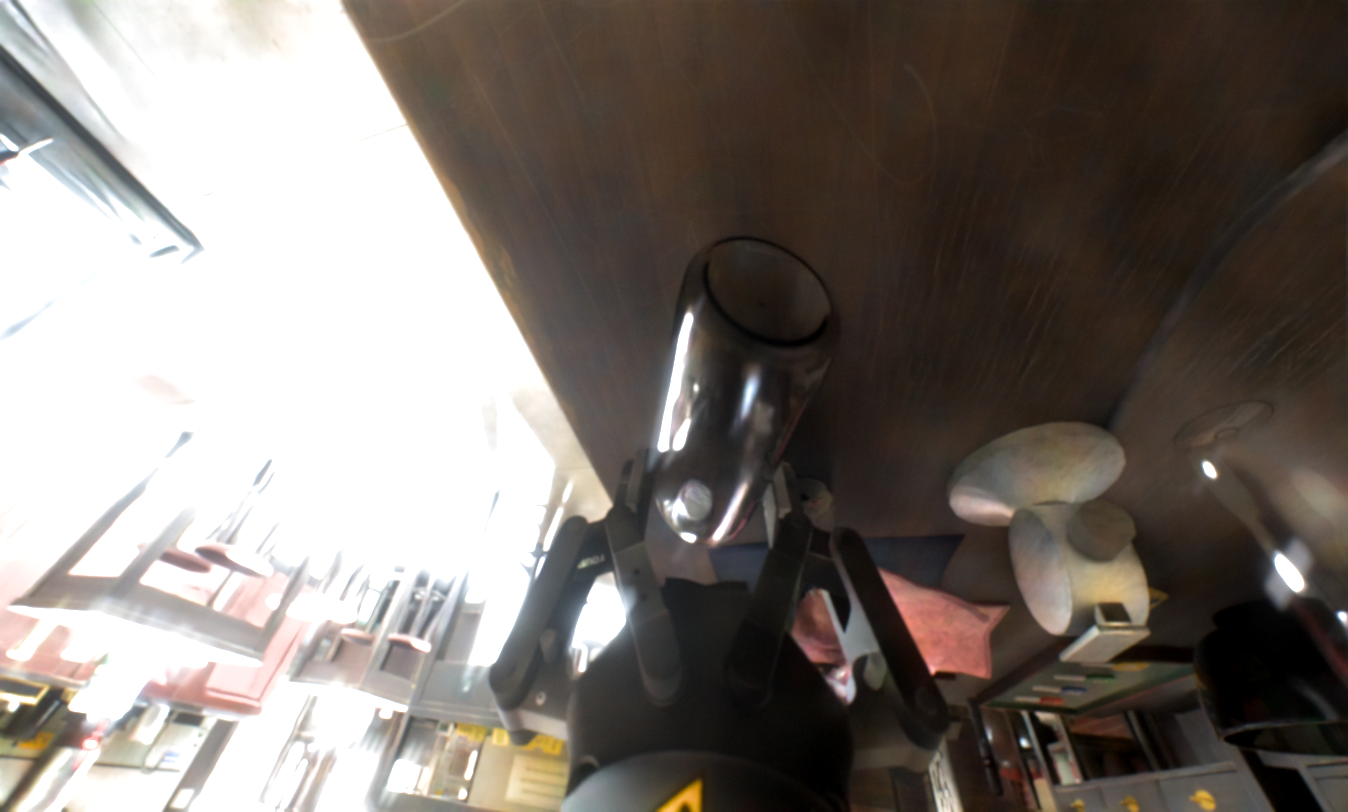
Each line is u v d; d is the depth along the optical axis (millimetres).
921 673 106
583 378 208
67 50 879
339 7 769
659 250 155
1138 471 205
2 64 896
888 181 129
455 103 129
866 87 113
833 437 216
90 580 1523
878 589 126
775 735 98
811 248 147
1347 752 270
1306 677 237
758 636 108
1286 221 123
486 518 1938
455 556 2737
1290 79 102
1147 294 143
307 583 3416
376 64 124
